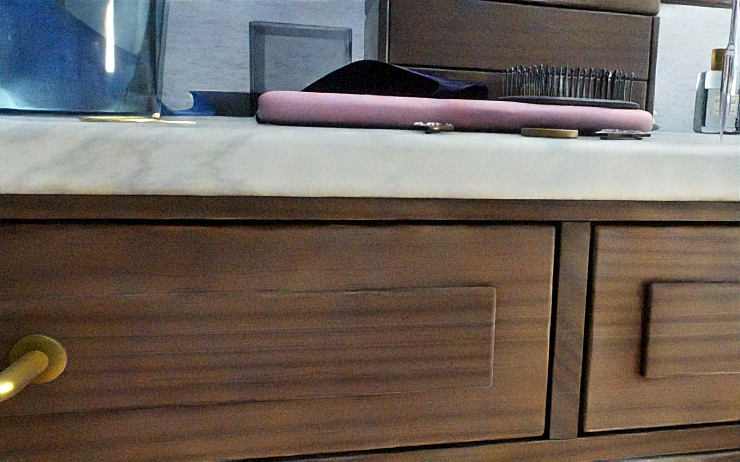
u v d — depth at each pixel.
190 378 0.281
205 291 0.281
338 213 0.290
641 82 0.551
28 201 0.260
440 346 0.305
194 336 0.279
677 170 0.302
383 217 0.295
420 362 0.304
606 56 0.540
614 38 0.539
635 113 0.376
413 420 0.312
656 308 0.329
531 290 0.316
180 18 0.705
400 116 0.346
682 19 0.840
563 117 0.356
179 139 0.251
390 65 0.419
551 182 0.289
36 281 0.265
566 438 0.334
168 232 0.274
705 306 0.335
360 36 0.751
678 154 0.301
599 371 0.331
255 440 0.295
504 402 0.321
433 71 0.503
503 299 0.313
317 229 0.288
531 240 0.312
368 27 0.581
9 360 0.261
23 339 0.262
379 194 0.274
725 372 0.345
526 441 0.330
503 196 0.287
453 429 0.317
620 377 0.335
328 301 0.290
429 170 0.275
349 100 0.335
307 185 0.265
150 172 0.250
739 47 0.865
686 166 0.303
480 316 0.307
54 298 0.265
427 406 0.312
